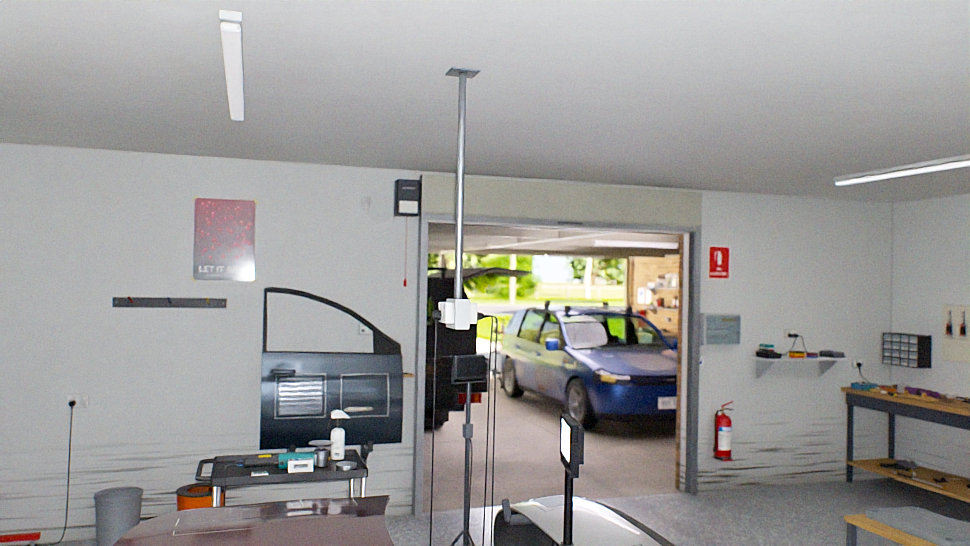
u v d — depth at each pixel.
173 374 5.317
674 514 5.952
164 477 5.294
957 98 3.338
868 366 7.225
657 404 8.764
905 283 7.164
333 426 5.343
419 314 5.760
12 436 5.009
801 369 6.984
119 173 5.220
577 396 9.402
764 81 3.123
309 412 5.290
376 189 5.772
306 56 2.905
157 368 5.285
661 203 6.421
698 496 6.475
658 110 3.679
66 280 5.114
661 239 9.622
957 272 6.643
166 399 5.301
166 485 5.297
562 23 2.475
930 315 6.894
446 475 6.992
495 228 8.930
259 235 5.504
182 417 5.333
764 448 6.851
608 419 8.819
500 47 2.742
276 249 5.540
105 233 5.190
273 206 5.536
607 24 2.476
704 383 6.661
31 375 5.045
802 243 6.999
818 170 5.450
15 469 5.013
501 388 12.177
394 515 5.776
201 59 2.977
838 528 5.697
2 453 4.990
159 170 5.299
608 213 6.264
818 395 7.041
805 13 2.341
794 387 6.958
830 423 7.081
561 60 2.886
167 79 3.293
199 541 2.659
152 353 5.276
